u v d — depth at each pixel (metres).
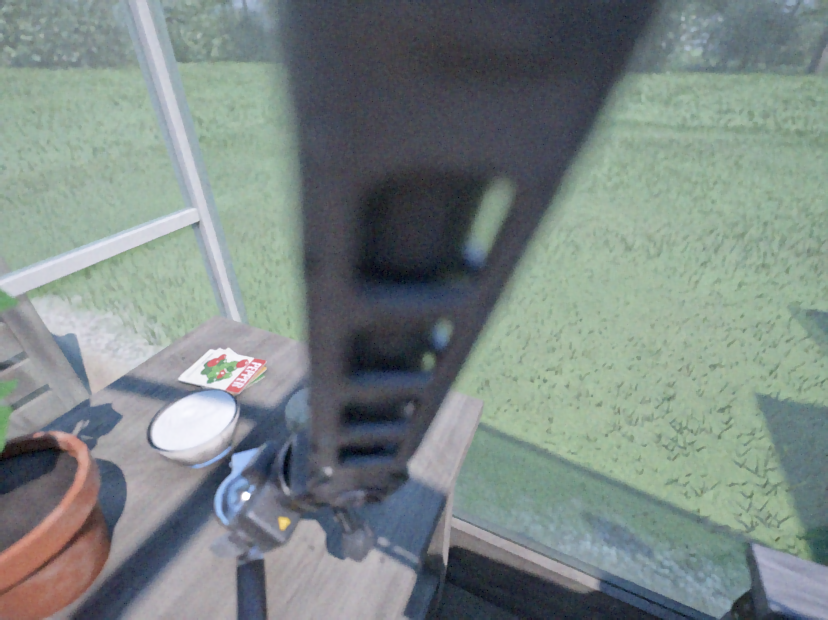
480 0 0.059
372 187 0.106
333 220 0.095
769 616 0.378
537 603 0.988
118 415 0.606
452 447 0.565
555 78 0.074
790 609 0.372
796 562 0.406
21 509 0.360
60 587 0.382
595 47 0.069
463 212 0.114
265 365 0.702
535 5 0.060
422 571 0.885
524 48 0.065
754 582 0.403
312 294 0.119
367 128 0.078
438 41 0.063
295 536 0.462
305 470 0.346
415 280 0.132
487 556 0.972
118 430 0.583
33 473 0.390
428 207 0.108
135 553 0.445
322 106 0.074
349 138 0.079
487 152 0.086
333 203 0.091
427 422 0.212
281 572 0.430
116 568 0.432
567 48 0.067
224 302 0.889
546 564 0.899
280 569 0.433
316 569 0.433
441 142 0.082
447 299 0.127
